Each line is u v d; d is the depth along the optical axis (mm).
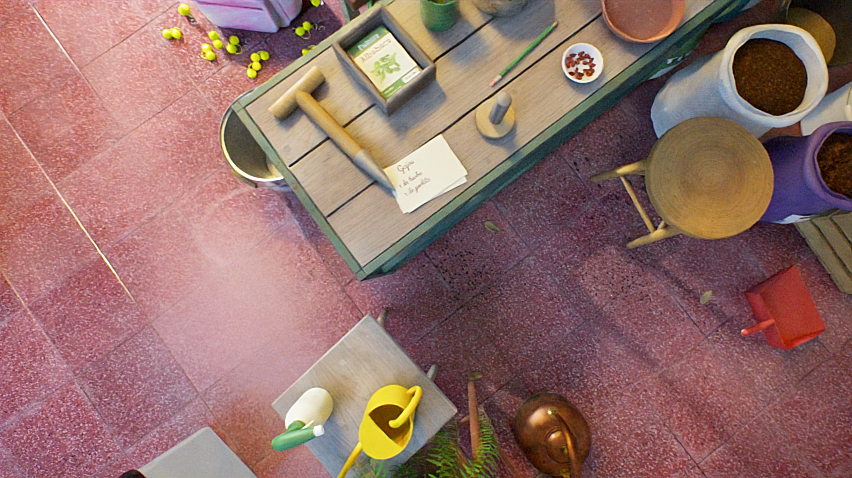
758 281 1525
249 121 774
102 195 1547
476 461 1117
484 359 1497
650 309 1515
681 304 1517
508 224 1542
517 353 1499
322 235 1536
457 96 779
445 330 1506
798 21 1461
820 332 1492
